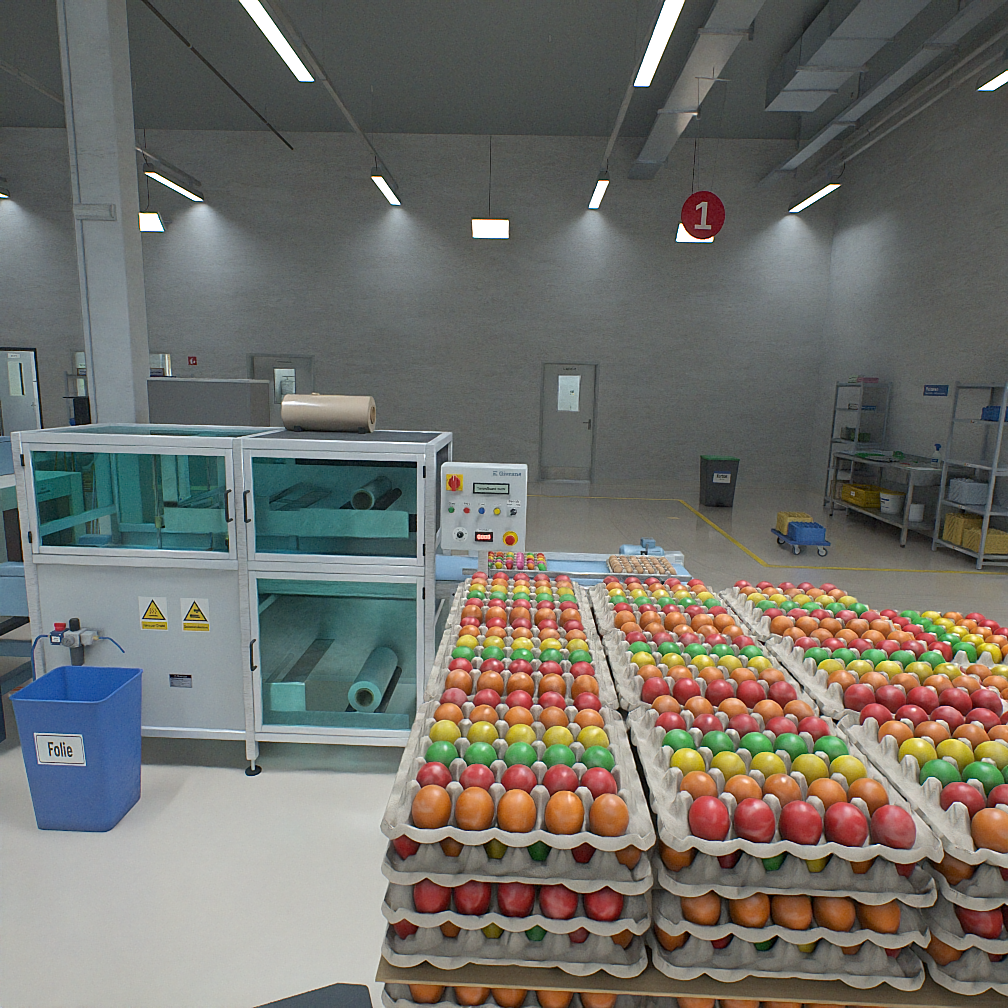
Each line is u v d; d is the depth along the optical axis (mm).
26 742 2487
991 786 784
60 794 2533
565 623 1254
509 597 1424
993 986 713
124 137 4840
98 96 4699
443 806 716
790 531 7200
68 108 4719
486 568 2739
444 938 753
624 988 728
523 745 816
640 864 747
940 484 7495
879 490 8977
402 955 730
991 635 1377
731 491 9802
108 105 4707
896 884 714
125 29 4814
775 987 734
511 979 735
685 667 1057
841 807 712
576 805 713
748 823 704
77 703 2445
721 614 1304
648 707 980
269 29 5598
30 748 2493
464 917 720
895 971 729
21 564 2893
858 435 9425
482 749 808
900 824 697
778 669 1079
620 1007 757
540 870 725
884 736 892
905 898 700
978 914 715
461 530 2684
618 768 788
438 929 751
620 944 756
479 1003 748
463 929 749
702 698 951
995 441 6523
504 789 748
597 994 740
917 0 5930
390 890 758
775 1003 738
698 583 1523
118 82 4751
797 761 810
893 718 971
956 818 731
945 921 734
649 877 719
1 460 3216
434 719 893
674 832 723
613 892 725
